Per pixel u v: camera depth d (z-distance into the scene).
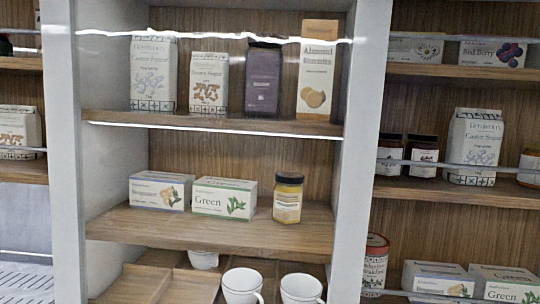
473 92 0.726
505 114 0.727
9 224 0.880
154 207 0.655
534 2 0.687
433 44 0.597
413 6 0.709
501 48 0.591
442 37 0.542
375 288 0.625
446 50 0.646
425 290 0.662
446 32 0.711
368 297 0.675
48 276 0.782
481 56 0.595
